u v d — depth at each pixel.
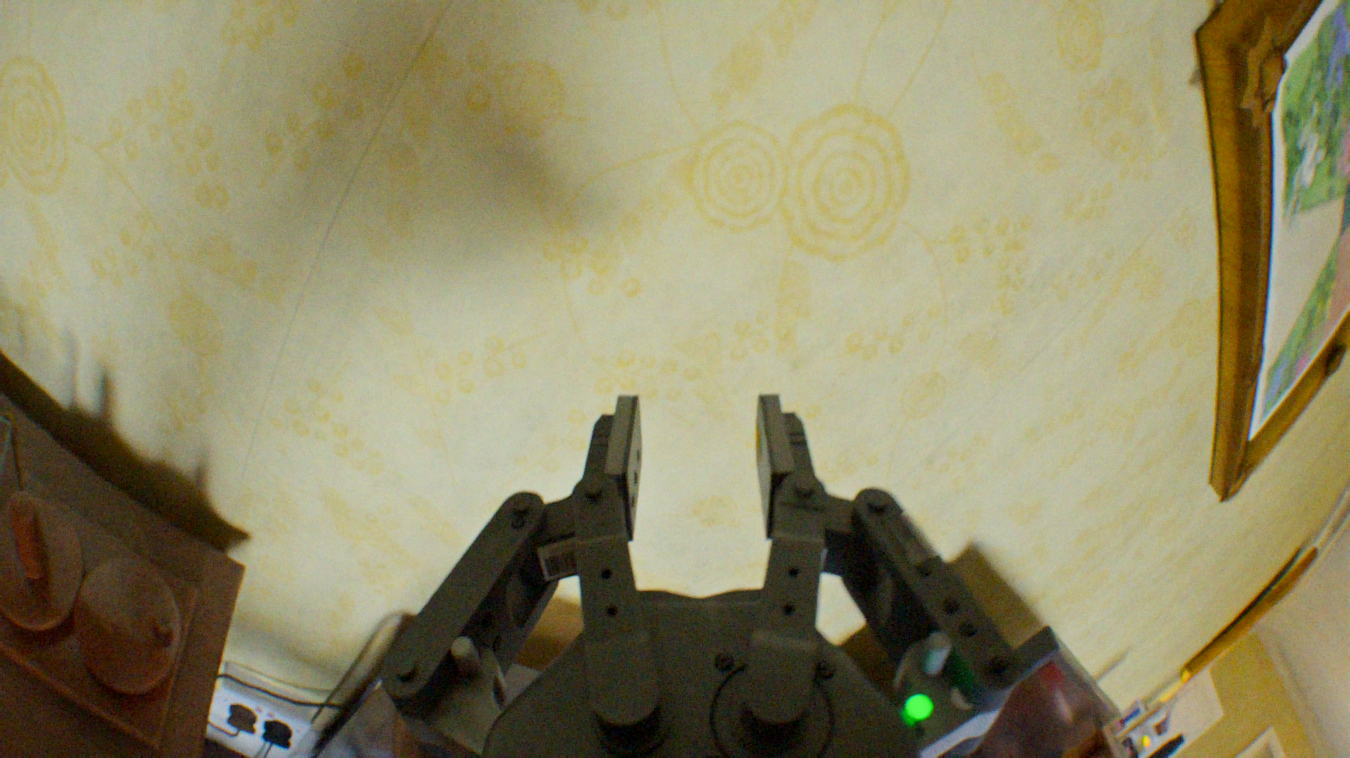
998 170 0.366
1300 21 0.272
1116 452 0.646
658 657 0.104
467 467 0.435
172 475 0.373
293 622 0.525
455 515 0.464
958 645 0.102
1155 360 0.548
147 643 0.258
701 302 0.389
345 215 0.298
